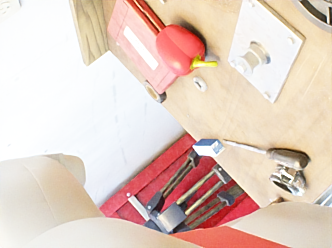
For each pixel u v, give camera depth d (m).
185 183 2.392
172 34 0.890
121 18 1.048
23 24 1.075
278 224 0.124
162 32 0.906
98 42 1.292
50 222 0.151
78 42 1.257
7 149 1.412
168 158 2.411
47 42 1.182
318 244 0.107
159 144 2.394
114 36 1.150
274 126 0.903
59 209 0.157
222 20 0.813
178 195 2.370
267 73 0.792
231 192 2.200
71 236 0.122
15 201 0.159
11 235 0.148
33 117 1.386
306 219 0.120
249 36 0.765
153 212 2.042
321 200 3.177
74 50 1.288
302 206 0.132
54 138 1.569
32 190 0.164
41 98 1.344
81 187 0.175
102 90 1.563
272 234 0.121
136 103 1.830
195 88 1.070
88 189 2.142
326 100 0.730
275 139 0.932
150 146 2.318
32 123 1.406
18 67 1.173
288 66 0.735
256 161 1.063
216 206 2.145
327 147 0.809
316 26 0.646
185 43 0.878
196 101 1.111
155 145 2.361
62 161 0.273
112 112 1.737
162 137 2.347
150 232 0.118
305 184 0.953
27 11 1.054
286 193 1.047
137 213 2.336
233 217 2.316
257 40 0.755
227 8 0.780
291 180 0.909
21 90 1.250
